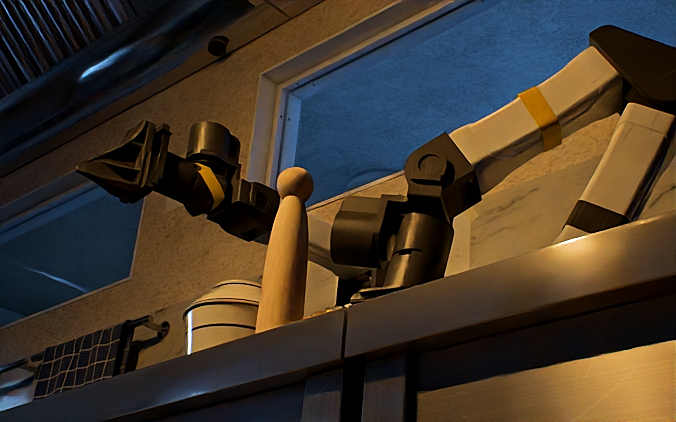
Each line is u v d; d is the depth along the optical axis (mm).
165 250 2373
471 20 3104
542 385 670
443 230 1123
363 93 3466
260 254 2123
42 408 1040
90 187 2865
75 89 2740
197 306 1022
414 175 1128
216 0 2388
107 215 4381
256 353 846
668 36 3099
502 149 1141
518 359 690
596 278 647
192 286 2245
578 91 1152
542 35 3137
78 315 2527
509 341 701
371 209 1154
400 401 736
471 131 1155
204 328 1006
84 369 2267
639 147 1105
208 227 2290
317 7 2322
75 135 2886
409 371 746
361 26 2196
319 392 796
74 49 2696
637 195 1085
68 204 2962
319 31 2281
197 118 2498
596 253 654
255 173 2278
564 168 1648
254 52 2433
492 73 3316
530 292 678
